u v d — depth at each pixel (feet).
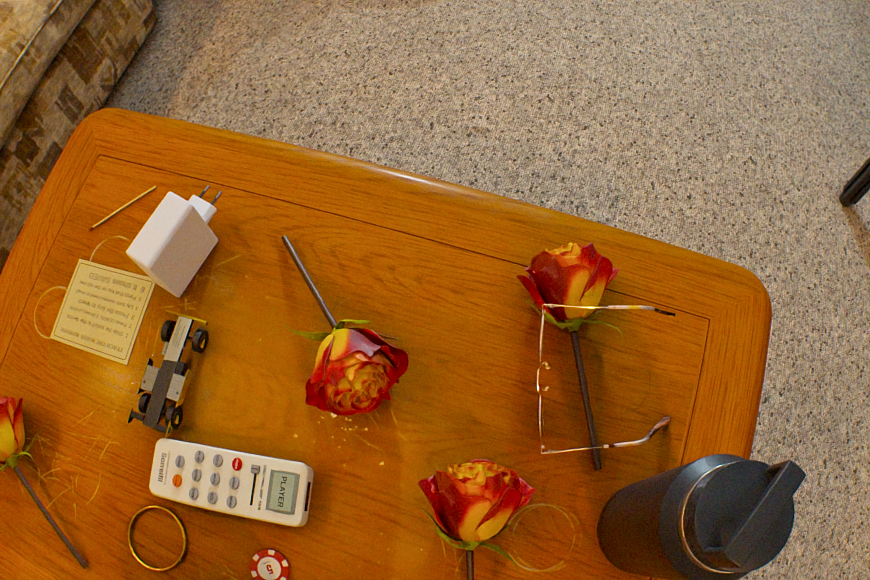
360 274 2.180
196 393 2.037
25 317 2.145
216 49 4.570
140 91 4.455
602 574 1.806
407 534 1.869
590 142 4.168
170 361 1.989
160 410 1.927
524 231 2.226
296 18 4.652
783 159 4.123
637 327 2.093
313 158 2.357
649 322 2.098
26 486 1.806
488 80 4.367
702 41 4.523
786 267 3.821
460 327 2.106
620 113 4.255
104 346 2.097
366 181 2.310
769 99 4.320
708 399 1.996
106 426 1.993
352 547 1.855
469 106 4.286
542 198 4.018
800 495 3.288
